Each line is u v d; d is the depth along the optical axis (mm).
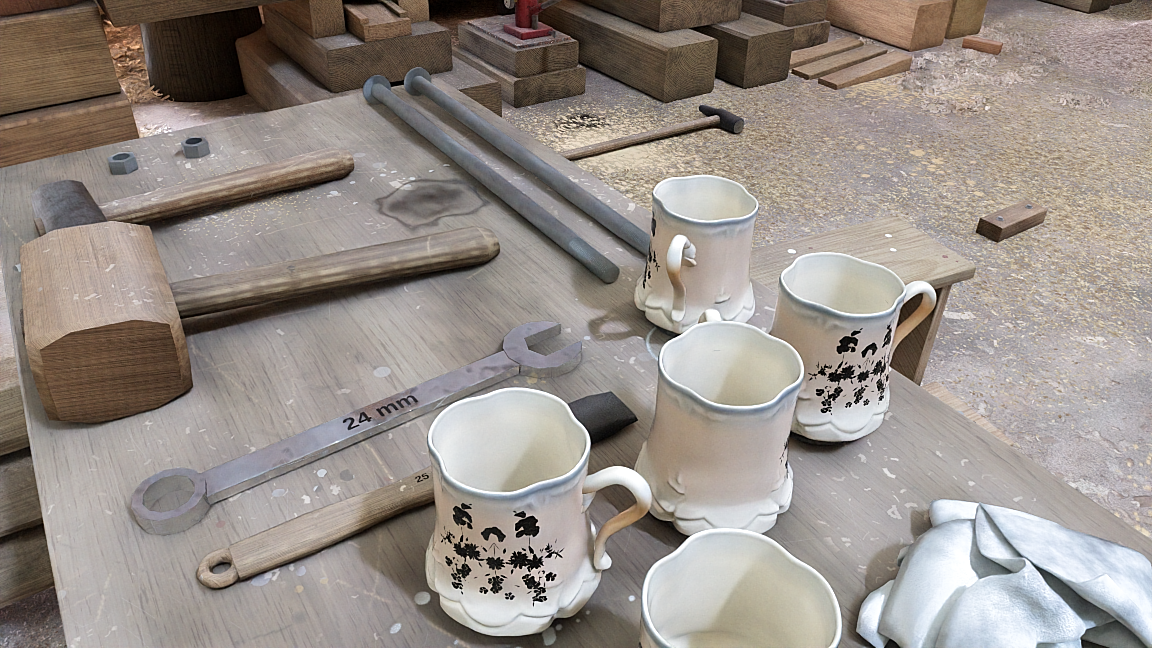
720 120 2799
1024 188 2485
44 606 1227
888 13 3624
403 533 439
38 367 467
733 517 416
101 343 477
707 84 3082
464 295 628
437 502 364
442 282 643
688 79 3017
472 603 370
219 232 704
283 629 390
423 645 385
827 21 3609
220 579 402
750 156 2632
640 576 419
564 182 750
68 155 835
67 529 435
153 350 496
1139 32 3704
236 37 2947
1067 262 2124
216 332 585
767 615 336
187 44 2875
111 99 2301
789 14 3483
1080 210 2371
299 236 699
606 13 3260
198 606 399
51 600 1236
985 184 2501
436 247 635
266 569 412
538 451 405
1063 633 348
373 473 475
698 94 3081
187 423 507
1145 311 1940
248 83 2958
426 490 449
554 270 659
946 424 516
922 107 3022
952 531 401
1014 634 348
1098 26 4093
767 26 3151
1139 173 2602
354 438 491
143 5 2192
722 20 3179
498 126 903
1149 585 387
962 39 3799
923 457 491
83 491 458
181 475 454
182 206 700
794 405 404
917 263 1213
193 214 730
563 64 2989
